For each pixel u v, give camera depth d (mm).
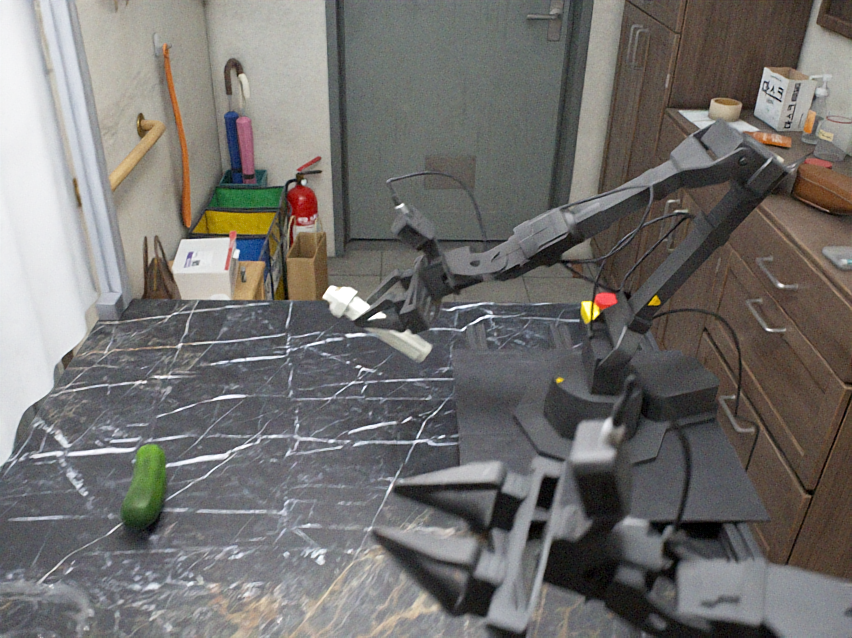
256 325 1387
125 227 2073
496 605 457
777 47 2361
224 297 2075
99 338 1340
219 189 3021
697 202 2156
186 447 1102
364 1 3014
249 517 990
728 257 1948
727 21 2319
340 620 860
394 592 895
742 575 485
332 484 1045
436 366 1289
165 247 2430
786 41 2352
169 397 1201
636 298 1013
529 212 3491
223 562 927
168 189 2454
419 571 501
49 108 1251
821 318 1509
